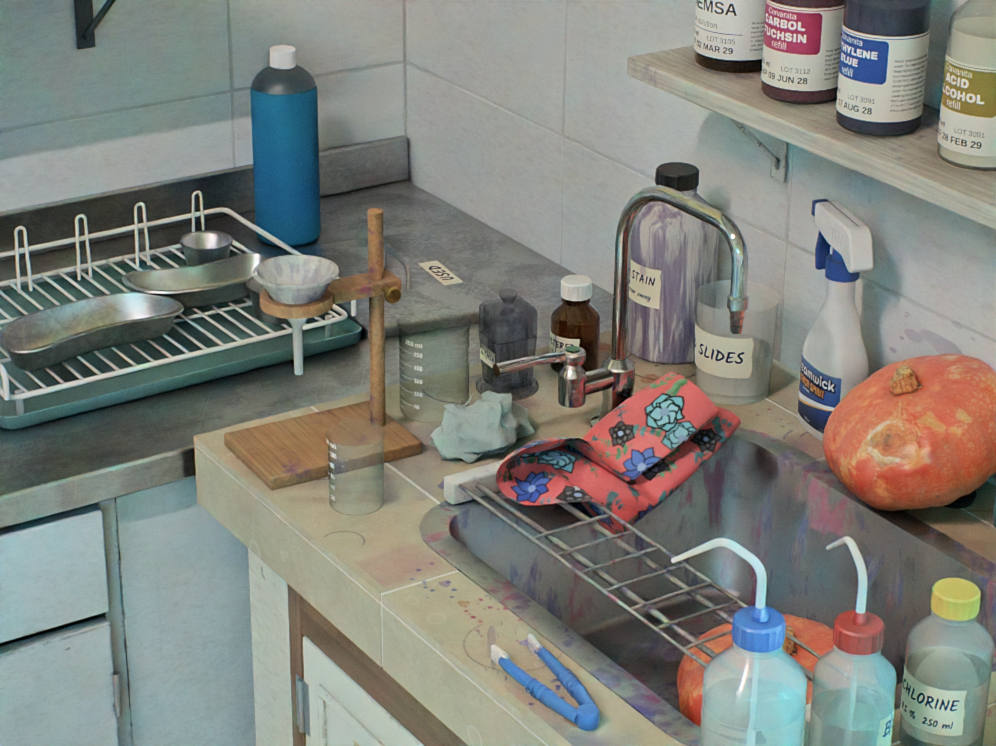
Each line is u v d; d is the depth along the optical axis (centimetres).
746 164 230.5
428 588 189.2
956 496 196.5
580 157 256.5
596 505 198.8
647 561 190.0
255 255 248.6
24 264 262.2
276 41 274.6
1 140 259.0
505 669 176.1
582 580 212.3
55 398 227.6
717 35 212.1
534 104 262.4
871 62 193.2
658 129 242.3
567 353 211.6
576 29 251.5
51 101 260.8
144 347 239.8
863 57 193.5
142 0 262.6
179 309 232.5
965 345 208.3
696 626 215.6
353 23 279.8
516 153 268.1
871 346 219.9
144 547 222.1
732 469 217.2
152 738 231.2
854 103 195.6
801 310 228.1
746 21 210.8
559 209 262.7
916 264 211.6
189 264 250.3
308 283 207.6
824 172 220.2
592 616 214.4
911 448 194.6
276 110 260.6
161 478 217.4
